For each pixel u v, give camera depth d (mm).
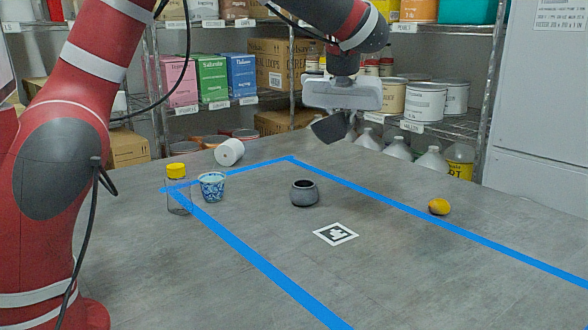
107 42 730
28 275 593
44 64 2117
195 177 1381
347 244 992
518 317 762
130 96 2324
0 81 589
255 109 2997
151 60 2084
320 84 1024
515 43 1315
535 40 1271
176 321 750
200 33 2588
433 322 748
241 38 2777
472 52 2055
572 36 1197
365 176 1392
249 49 2627
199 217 1118
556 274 885
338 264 915
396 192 1272
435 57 2213
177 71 2031
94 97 744
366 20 771
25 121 600
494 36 1440
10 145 574
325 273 884
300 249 971
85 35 721
